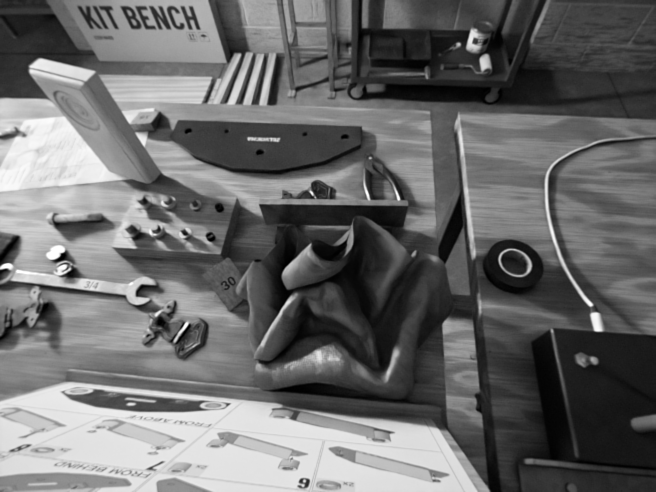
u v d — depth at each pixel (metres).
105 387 0.419
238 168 0.597
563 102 1.991
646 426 0.330
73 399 0.367
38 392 0.379
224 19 2.166
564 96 2.016
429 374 0.432
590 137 0.618
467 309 1.097
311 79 2.167
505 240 0.499
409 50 2.034
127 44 2.227
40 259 0.532
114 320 0.480
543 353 0.411
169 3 1.995
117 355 0.456
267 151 0.614
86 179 0.608
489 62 1.883
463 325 1.073
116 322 0.478
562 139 0.617
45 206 0.583
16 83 2.263
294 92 2.099
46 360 0.456
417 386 0.425
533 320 0.460
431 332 0.445
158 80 2.172
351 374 0.380
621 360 0.379
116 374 0.430
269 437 0.309
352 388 0.404
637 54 2.010
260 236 0.539
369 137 0.635
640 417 0.342
